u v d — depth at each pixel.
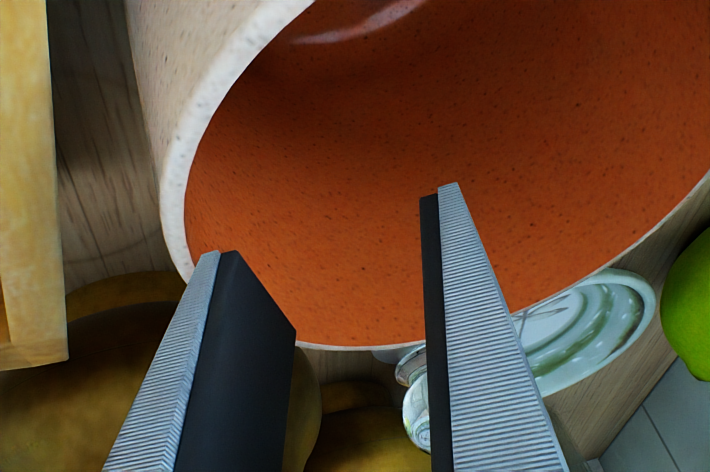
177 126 0.075
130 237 0.204
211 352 0.064
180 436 0.060
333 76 0.167
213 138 0.132
